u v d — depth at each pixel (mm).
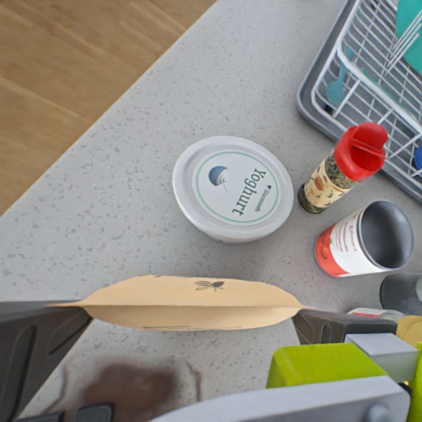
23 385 52
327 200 261
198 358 209
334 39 391
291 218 286
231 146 197
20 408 53
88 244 188
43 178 182
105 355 179
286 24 350
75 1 953
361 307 312
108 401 174
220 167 188
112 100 947
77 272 181
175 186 167
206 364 211
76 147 196
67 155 192
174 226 221
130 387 182
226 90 277
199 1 1241
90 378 173
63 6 929
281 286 262
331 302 290
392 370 72
